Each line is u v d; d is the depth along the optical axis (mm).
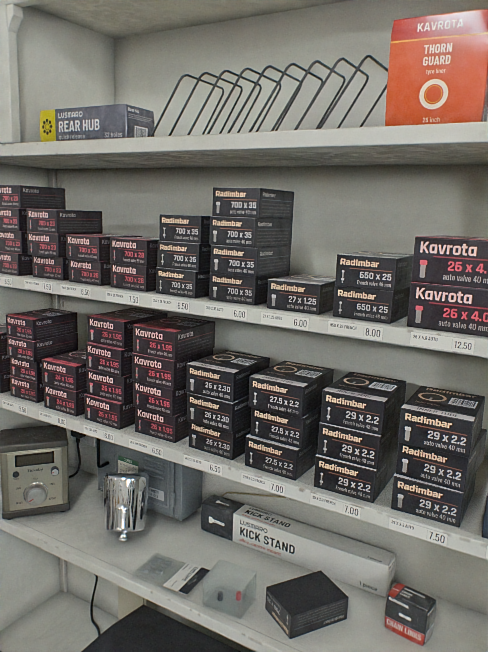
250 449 875
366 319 750
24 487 1212
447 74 667
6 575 1406
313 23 985
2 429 1340
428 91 679
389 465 837
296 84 1017
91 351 1024
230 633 929
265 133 767
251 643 909
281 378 848
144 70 1183
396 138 680
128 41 1193
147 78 1182
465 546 709
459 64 660
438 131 655
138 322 1012
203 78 1113
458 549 714
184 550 1134
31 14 1035
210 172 1136
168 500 1210
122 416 1010
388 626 934
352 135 707
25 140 1059
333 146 723
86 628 1432
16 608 1446
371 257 731
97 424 1031
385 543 1058
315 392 855
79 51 1137
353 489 794
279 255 884
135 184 1239
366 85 954
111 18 1081
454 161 851
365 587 1030
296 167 1040
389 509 768
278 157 887
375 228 982
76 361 1082
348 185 995
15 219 1075
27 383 1136
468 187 896
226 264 851
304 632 917
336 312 770
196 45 1111
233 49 1071
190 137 830
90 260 992
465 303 680
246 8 1002
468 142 642
